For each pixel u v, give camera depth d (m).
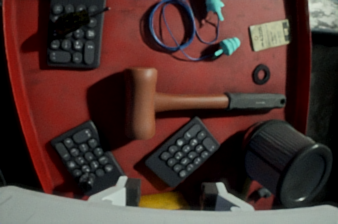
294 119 0.479
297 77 0.449
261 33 0.397
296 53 0.433
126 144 0.399
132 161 0.411
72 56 0.325
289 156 0.324
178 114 0.407
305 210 0.098
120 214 0.092
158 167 0.410
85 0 0.301
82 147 0.365
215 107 0.386
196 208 0.482
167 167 0.415
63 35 0.308
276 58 0.424
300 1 0.388
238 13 0.380
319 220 0.088
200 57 0.387
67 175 0.388
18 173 0.834
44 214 0.082
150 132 0.352
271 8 0.392
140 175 0.424
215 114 0.425
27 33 0.305
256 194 0.517
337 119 0.740
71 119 0.363
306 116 0.443
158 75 0.378
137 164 0.416
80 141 0.362
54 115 0.353
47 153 0.368
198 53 0.384
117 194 0.126
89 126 0.363
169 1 0.347
